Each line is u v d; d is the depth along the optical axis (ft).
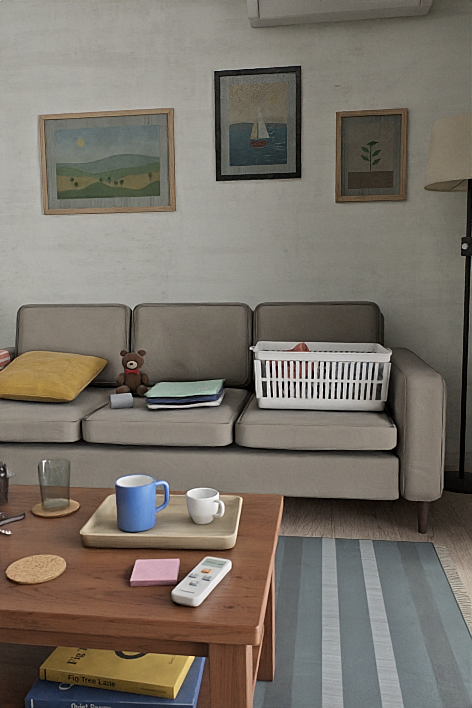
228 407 7.883
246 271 10.087
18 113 10.321
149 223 10.223
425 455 6.988
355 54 9.460
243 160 9.851
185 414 7.506
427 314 9.759
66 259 10.499
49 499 4.660
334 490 7.252
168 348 9.328
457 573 6.311
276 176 9.784
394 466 7.124
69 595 3.222
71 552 3.737
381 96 9.478
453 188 9.195
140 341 9.425
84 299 10.536
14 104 10.312
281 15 9.202
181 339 9.304
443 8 9.210
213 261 10.145
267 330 9.134
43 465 7.746
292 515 7.938
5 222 10.576
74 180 10.282
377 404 7.433
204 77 9.821
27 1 10.080
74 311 9.626
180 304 9.457
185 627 2.955
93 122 10.124
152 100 9.980
